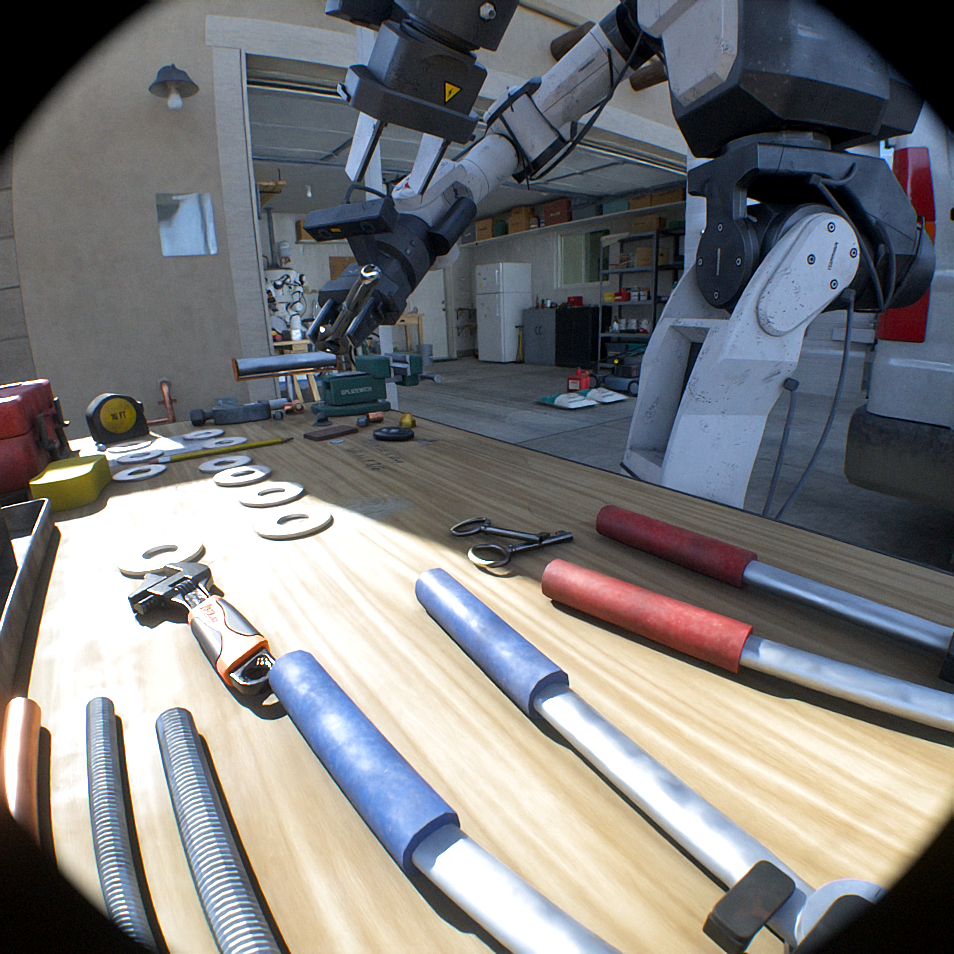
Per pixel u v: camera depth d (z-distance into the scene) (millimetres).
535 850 144
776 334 476
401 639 250
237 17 1928
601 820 153
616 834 148
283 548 354
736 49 410
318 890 132
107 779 154
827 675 187
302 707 181
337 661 235
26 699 183
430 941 119
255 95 2694
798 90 400
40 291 1801
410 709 204
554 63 2972
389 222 552
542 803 160
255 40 2006
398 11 375
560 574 265
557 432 3779
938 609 243
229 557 342
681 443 533
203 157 2037
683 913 122
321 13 2135
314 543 360
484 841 148
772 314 465
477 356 9840
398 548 347
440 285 9866
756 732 182
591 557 324
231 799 162
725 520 370
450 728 194
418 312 9723
